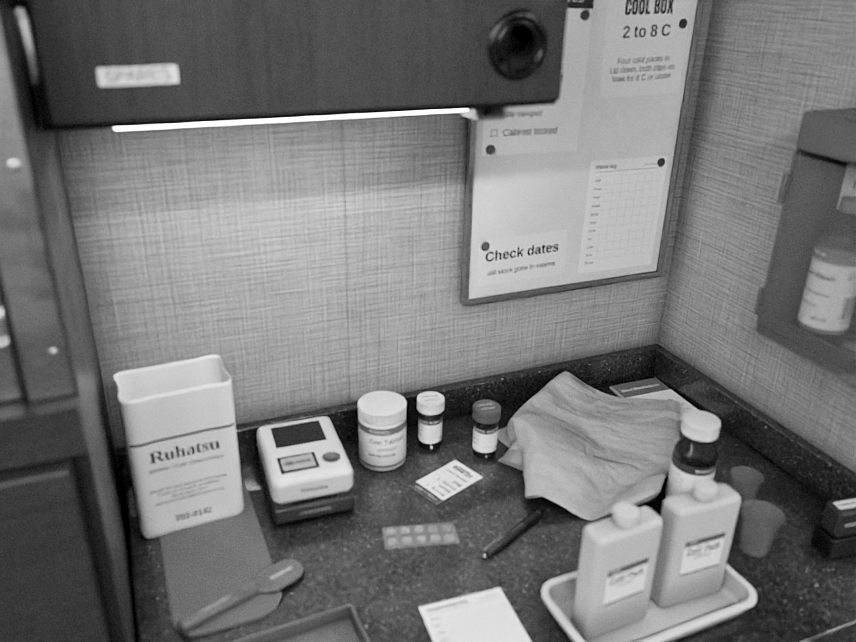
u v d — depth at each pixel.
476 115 0.877
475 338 1.269
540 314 1.302
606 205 1.250
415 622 0.886
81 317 0.811
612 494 1.104
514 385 1.316
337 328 1.161
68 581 0.651
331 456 1.049
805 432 1.145
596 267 1.293
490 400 1.183
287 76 0.674
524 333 1.305
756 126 1.146
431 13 0.701
